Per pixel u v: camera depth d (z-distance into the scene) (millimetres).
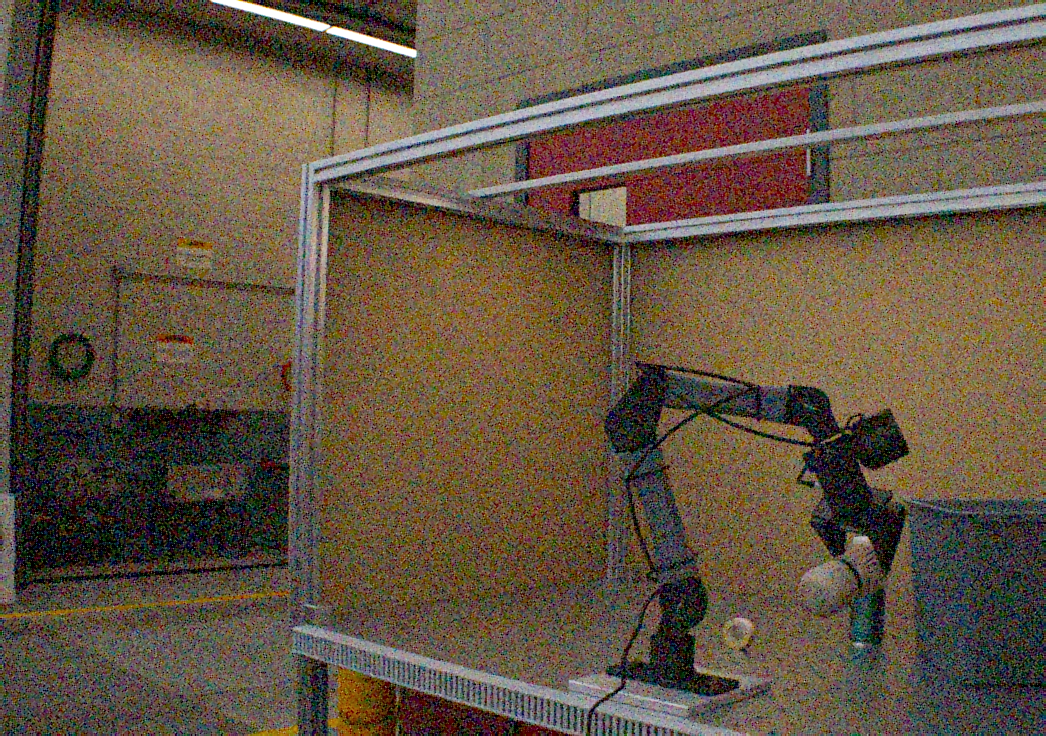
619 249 2664
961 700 1462
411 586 2218
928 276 2157
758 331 2433
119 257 8705
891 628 2010
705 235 2508
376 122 10618
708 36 2697
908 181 2309
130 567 7999
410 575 2217
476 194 2325
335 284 2087
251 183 9613
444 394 2289
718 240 2515
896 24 2331
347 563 2102
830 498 1514
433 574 2262
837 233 2304
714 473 2499
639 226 2624
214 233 9349
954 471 2104
